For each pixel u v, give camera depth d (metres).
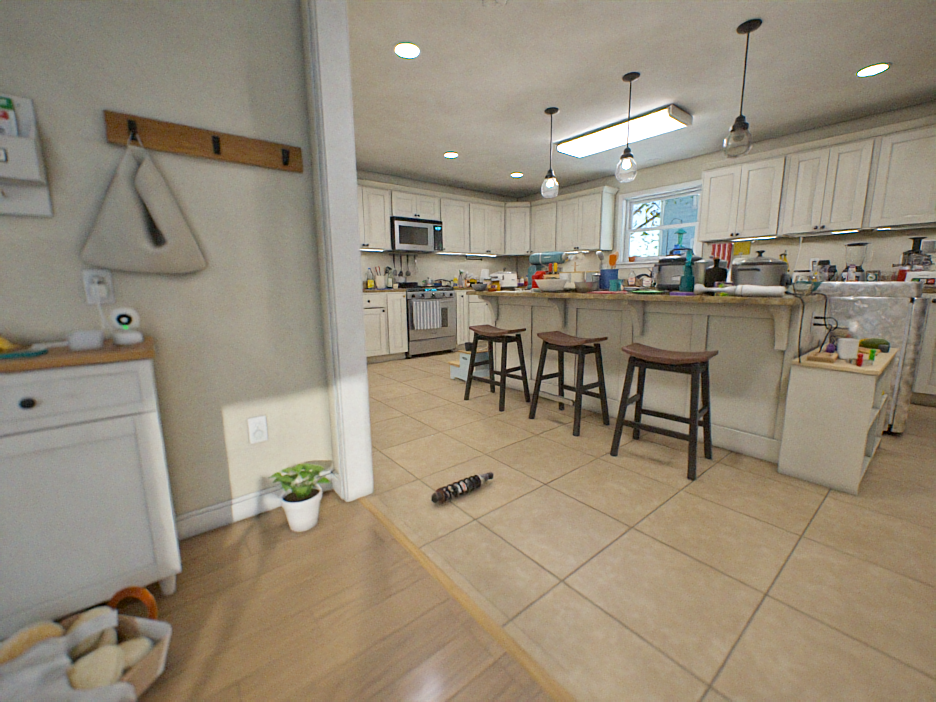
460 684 0.996
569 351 2.649
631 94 3.097
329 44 1.536
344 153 1.622
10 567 1.026
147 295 1.421
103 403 1.102
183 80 1.412
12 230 1.202
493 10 2.119
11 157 1.116
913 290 2.369
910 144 3.178
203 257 1.512
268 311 1.678
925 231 3.379
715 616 1.189
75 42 1.237
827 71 2.781
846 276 3.617
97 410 1.091
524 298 3.473
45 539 1.061
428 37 2.347
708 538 1.546
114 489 1.140
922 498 1.810
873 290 2.476
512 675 1.018
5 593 1.026
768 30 2.314
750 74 2.812
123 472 1.148
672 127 3.554
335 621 1.185
